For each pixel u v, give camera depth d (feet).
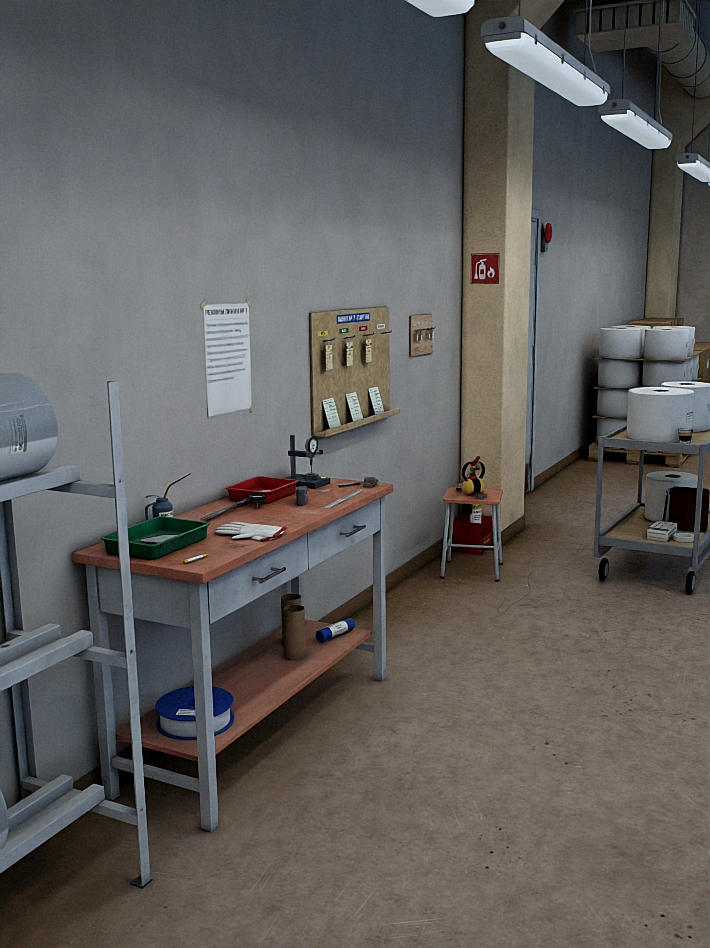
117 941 7.960
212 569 8.972
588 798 10.048
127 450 10.241
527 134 18.750
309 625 13.145
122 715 10.540
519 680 12.984
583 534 20.210
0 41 8.289
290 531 10.268
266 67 11.998
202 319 11.243
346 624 12.800
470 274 18.592
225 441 11.884
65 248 9.182
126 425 10.192
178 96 10.505
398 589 16.803
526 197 19.033
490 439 19.061
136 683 8.336
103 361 9.790
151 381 10.502
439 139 17.132
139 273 10.173
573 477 25.869
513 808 9.875
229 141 11.426
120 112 9.705
